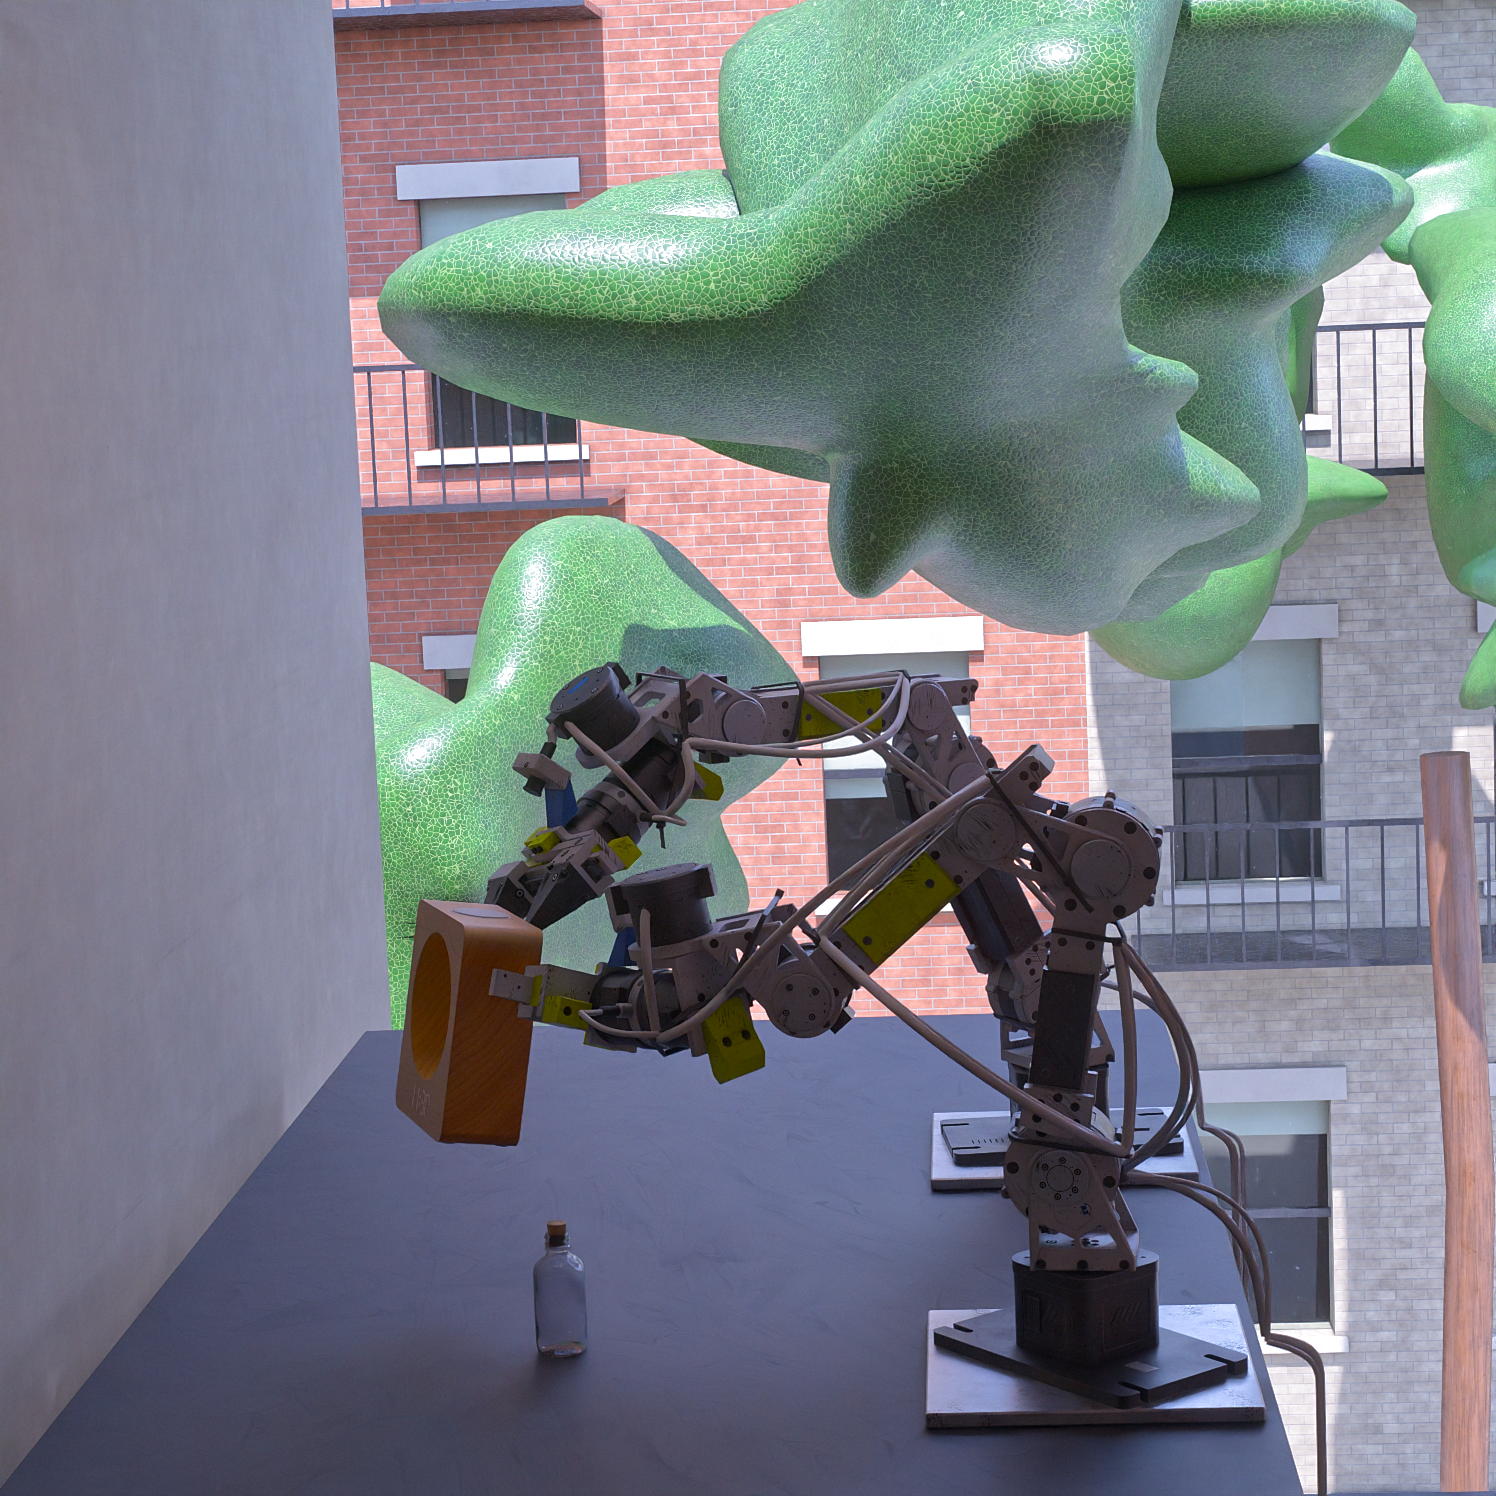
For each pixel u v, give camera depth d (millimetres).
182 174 3273
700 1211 2870
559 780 2681
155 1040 3057
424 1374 2458
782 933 2251
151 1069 3040
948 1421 2289
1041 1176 2342
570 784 2694
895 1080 3321
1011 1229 2773
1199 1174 2920
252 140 3598
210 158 3396
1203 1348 2373
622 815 2699
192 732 3239
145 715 3060
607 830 2701
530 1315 2592
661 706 2716
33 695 2702
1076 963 2327
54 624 2770
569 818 2697
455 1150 3117
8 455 2654
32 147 2751
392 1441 2314
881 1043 3489
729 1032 2371
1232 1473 2181
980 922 2941
